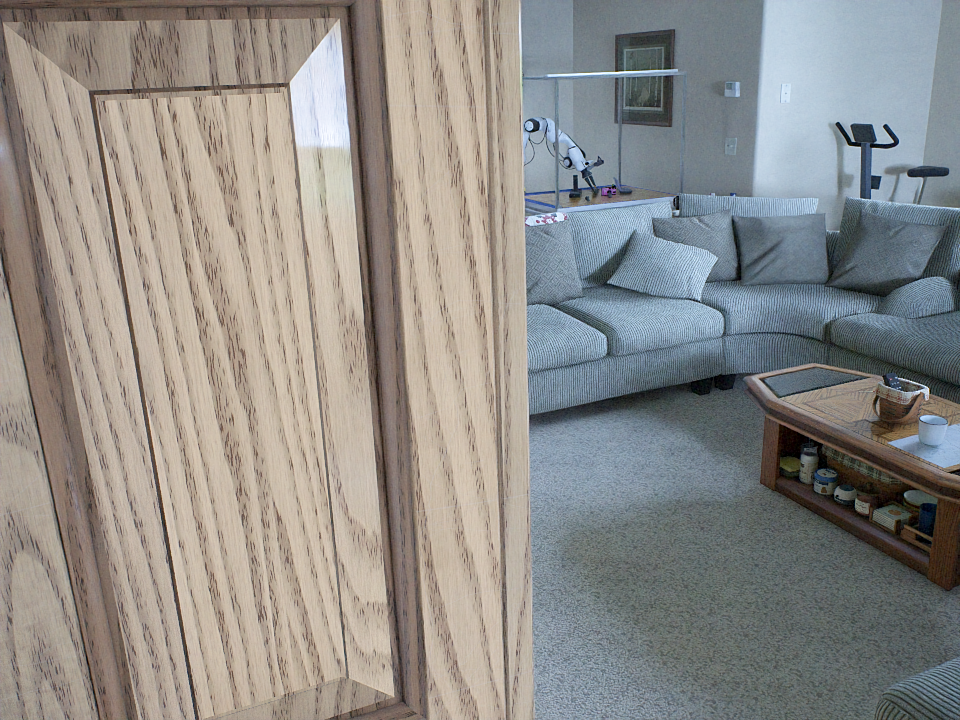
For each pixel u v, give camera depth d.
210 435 0.397
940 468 2.793
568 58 7.862
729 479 3.677
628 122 7.151
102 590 0.404
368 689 0.477
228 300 0.383
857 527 3.154
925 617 2.727
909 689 1.746
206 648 0.425
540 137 8.276
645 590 2.922
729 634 2.681
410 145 0.397
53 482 0.375
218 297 0.381
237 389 0.396
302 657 0.449
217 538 0.412
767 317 4.472
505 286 0.437
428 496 0.452
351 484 0.438
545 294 4.615
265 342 0.395
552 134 6.525
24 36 0.331
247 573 0.423
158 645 0.419
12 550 0.374
